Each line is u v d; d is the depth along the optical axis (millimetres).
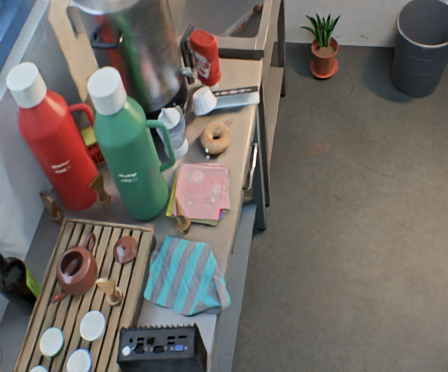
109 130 1094
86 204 1358
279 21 2200
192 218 1304
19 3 1284
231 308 1840
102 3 1145
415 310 1927
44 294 1208
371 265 2040
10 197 1249
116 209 1358
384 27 2526
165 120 1337
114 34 1185
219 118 1465
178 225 1268
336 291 2007
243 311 2019
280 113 2490
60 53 1423
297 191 2258
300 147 2373
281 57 2347
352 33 2594
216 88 1515
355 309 1961
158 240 1294
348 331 1923
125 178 1192
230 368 1735
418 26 2410
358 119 2407
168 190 1365
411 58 2258
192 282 1210
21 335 1217
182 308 1192
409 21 2384
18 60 1246
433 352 1844
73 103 1515
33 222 1356
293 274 2067
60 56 1424
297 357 1902
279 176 2310
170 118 1320
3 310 1257
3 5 1289
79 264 1229
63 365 1159
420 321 1905
